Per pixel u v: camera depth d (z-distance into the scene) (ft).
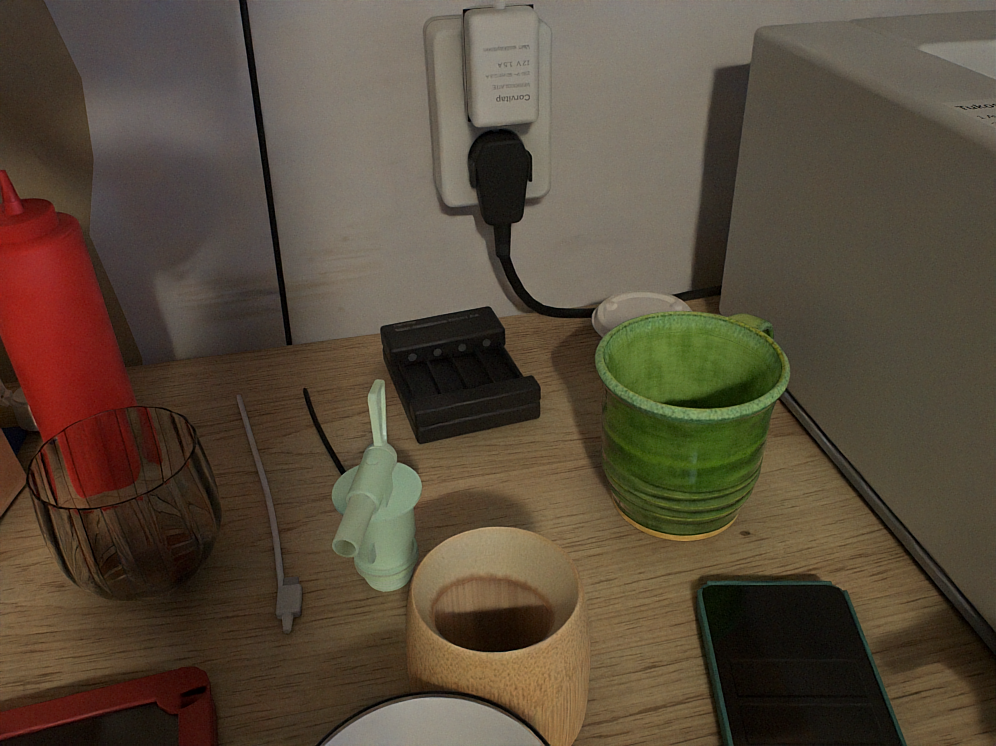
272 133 1.877
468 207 2.069
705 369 1.582
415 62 1.858
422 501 1.616
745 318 1.582
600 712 1.232
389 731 1.029
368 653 1.331
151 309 2.042
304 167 1.933
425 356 1.909
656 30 1.928
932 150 1.251
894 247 1.372
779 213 1.716
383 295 2.152
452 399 1.739
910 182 1.310
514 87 1.675
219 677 1.301
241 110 1.837
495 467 1.691
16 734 1.181
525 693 1.035
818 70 1.508
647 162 2.102
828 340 1.605
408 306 2.184
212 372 2.005
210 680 1.296
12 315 1.424
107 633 1.376
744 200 1.855
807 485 1.619
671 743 1.188
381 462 1.324
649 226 2.202
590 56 1.930
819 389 1.662
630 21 1.905
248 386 1.952
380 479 1.299
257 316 2.111
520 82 1.672
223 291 2.056
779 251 1.738
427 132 1.948
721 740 1.189
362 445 1.761
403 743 1.051
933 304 1.299
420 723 1.036
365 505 1.254
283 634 1.366
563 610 1.092
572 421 1.807
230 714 1.246
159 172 1.871
